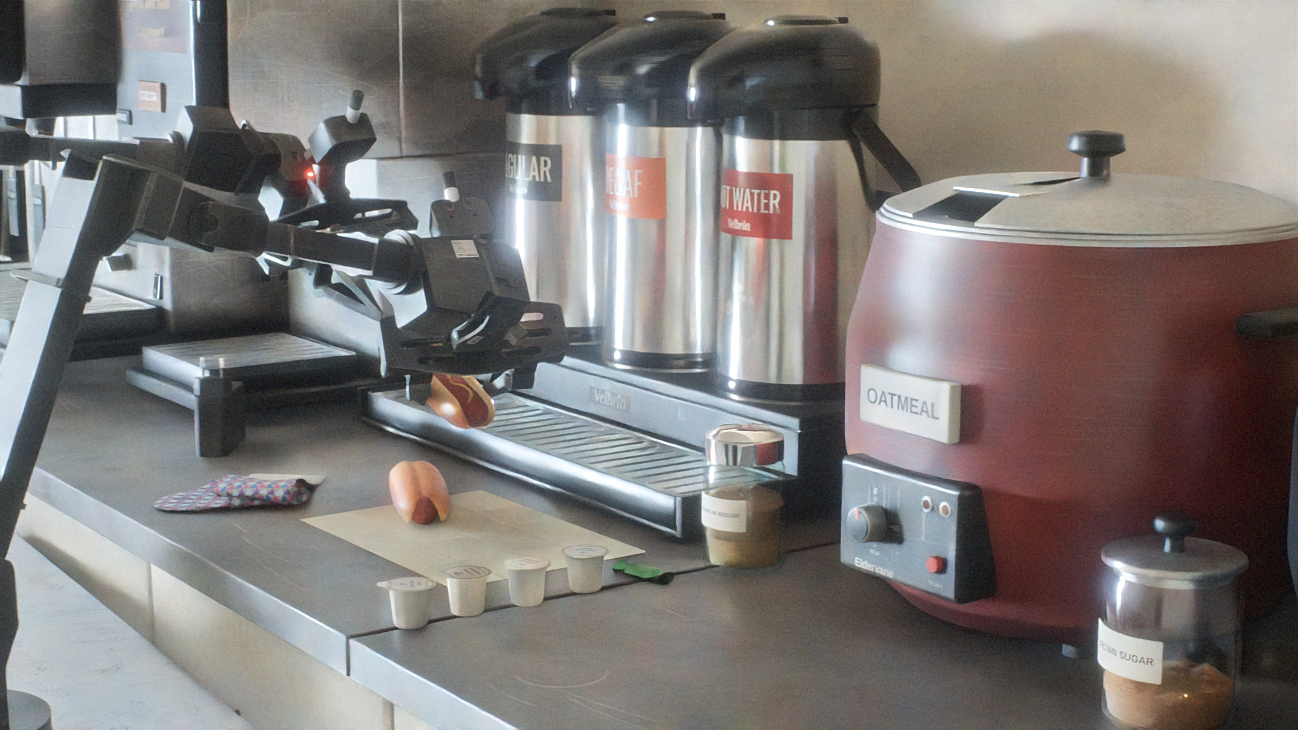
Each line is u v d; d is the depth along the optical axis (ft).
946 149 6.455
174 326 7.959
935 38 6.443
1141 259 4.501
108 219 4.424
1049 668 4.703
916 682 4.610
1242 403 4.539
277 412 7.380
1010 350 4.551
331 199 6.254
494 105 7.542
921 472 4.724
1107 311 4.497
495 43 6.802
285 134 6.492
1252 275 4.565
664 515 5.759
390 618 5.056
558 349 5.678
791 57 5.849
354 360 7.453
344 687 5.182
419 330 5.120
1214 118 5.613
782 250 5.969
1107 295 4.500
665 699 4.502
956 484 4.624
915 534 4.725
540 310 5.710
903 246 4.799
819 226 5.955
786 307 5.992
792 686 4.584
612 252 6.567
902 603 5.182
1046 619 4.678
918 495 4.703
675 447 6.320
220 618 5.762
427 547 5.663
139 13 7.211
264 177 6.438
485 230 5.621
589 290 6.959
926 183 6.543
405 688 4.704
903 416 4.731
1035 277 4.542
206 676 5.885
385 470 6.536
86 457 6.701
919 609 5.134
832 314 6.008
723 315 6.144
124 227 4.410
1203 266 4.518
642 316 6.504
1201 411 4.510
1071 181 4.884
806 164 5.923
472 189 7.542
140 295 8.169
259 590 5.292
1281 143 5.446
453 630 4.966
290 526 5.882
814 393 6.022
